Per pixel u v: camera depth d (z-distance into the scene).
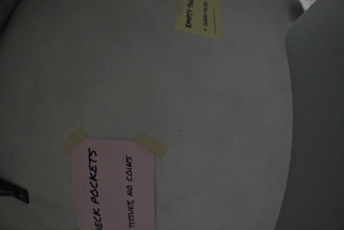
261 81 0.192
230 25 0.198
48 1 0.156
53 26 0.154
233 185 0.164
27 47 0.142
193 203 0.154
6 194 0.094
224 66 0.184
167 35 0.178
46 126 0.138
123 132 0.154
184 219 0.150
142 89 0.163
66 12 0.160
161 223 0.145
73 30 0.158
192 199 0.155
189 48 0.179
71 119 0.145
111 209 0.138
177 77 0.171
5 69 0.131
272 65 0.201
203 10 0.193
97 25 0.165
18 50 0.138
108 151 0.147
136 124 0.157
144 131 0.157
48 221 0.118
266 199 0.169
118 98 0.157
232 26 0.198
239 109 0.179
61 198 0.129
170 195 0.152
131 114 0.158
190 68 0.176
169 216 0.148
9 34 0.136
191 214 0.152
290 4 0.258
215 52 0.185
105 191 0.140
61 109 0.144
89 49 0.159
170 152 0.159
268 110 0.187
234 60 0.188
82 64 0.155
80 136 0.143
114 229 0.134
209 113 0.171
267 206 0.168
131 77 0.163
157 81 0.167
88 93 0.152
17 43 0.139
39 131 0.135
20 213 0.109
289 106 0.196
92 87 0.154
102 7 0.170
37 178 0.126
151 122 0.160
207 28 0.188
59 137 0.140
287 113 0.193
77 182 0.136
